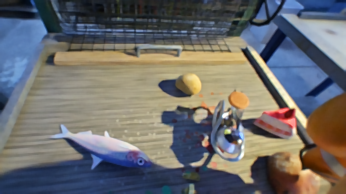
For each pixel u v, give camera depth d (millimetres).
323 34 782
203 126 470
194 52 641
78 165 370
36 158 368
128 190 352
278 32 870
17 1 2008
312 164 293
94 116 449
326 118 213
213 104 523
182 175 383
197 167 398
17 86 453
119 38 677
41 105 450
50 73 523
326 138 209
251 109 528
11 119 399
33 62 514
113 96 497
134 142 418
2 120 390
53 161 369
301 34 745
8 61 1579
